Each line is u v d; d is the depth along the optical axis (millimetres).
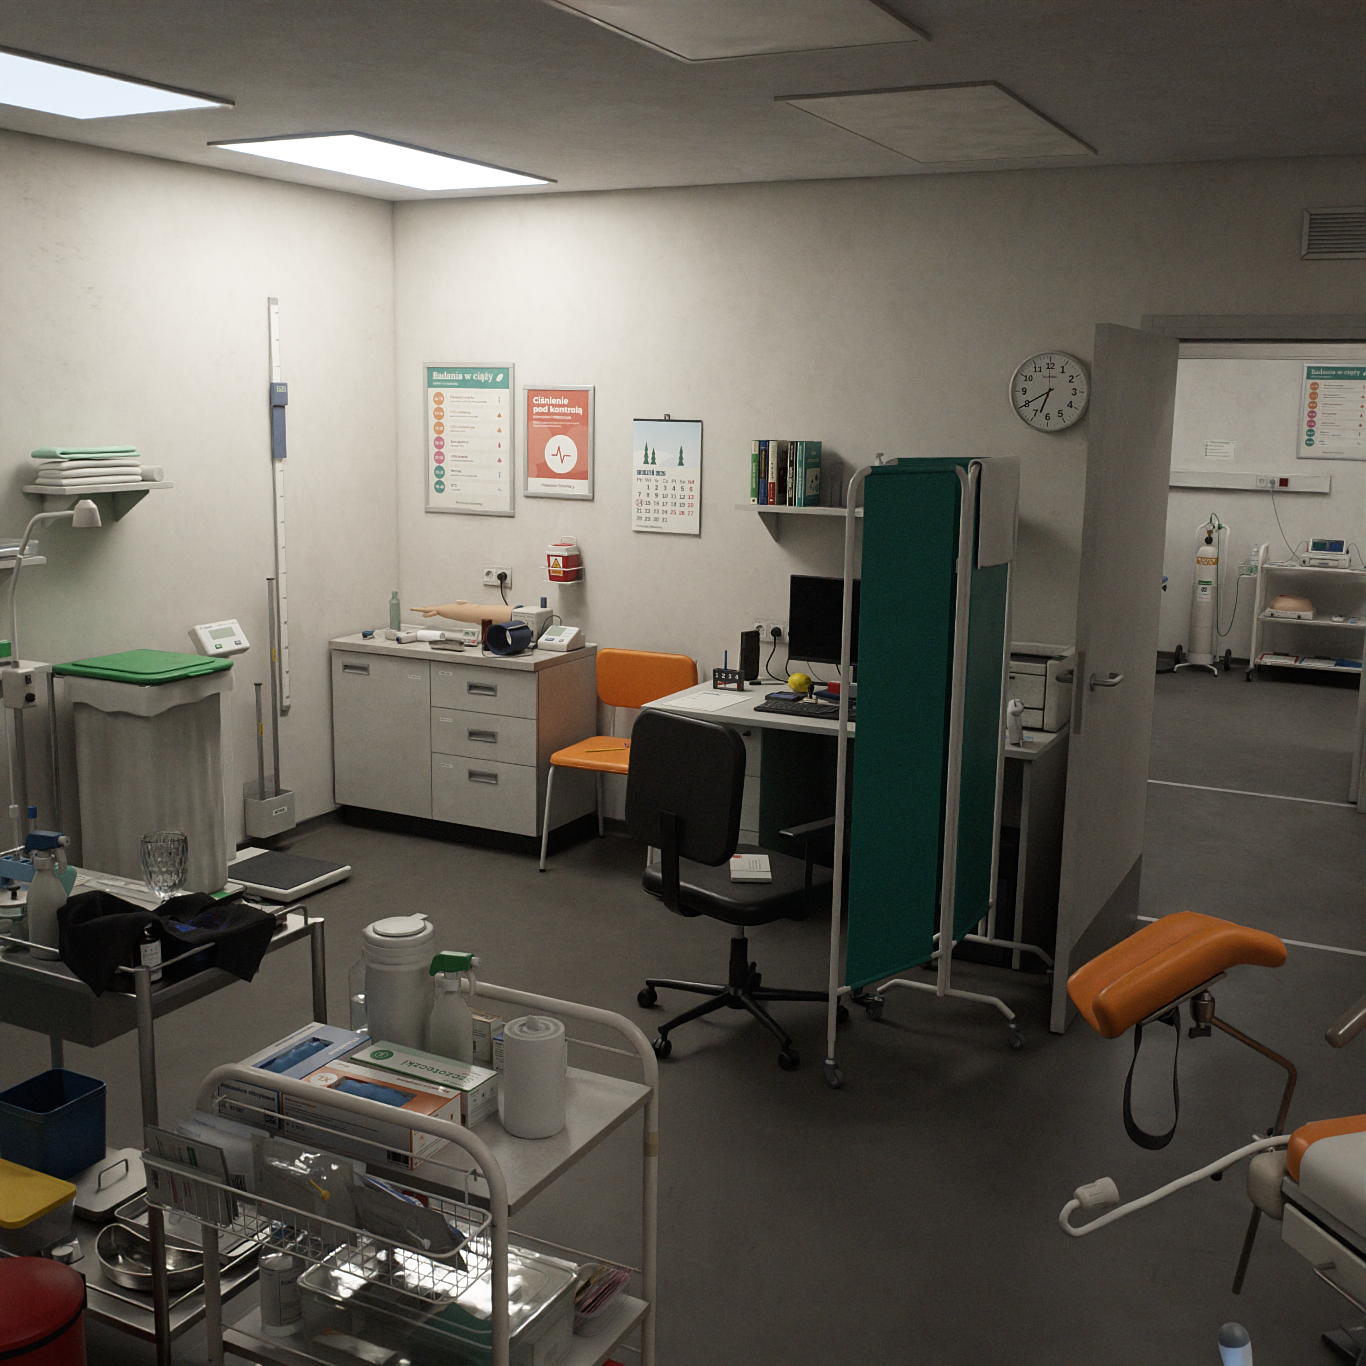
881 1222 3413
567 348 6130
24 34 3411
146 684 4824
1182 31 3218
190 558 5571
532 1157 2308
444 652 6022
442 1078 2423
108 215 5083
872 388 5578
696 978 4825
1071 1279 3200
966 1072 4183
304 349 6006
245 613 5855
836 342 5613
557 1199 3489
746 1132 3823
